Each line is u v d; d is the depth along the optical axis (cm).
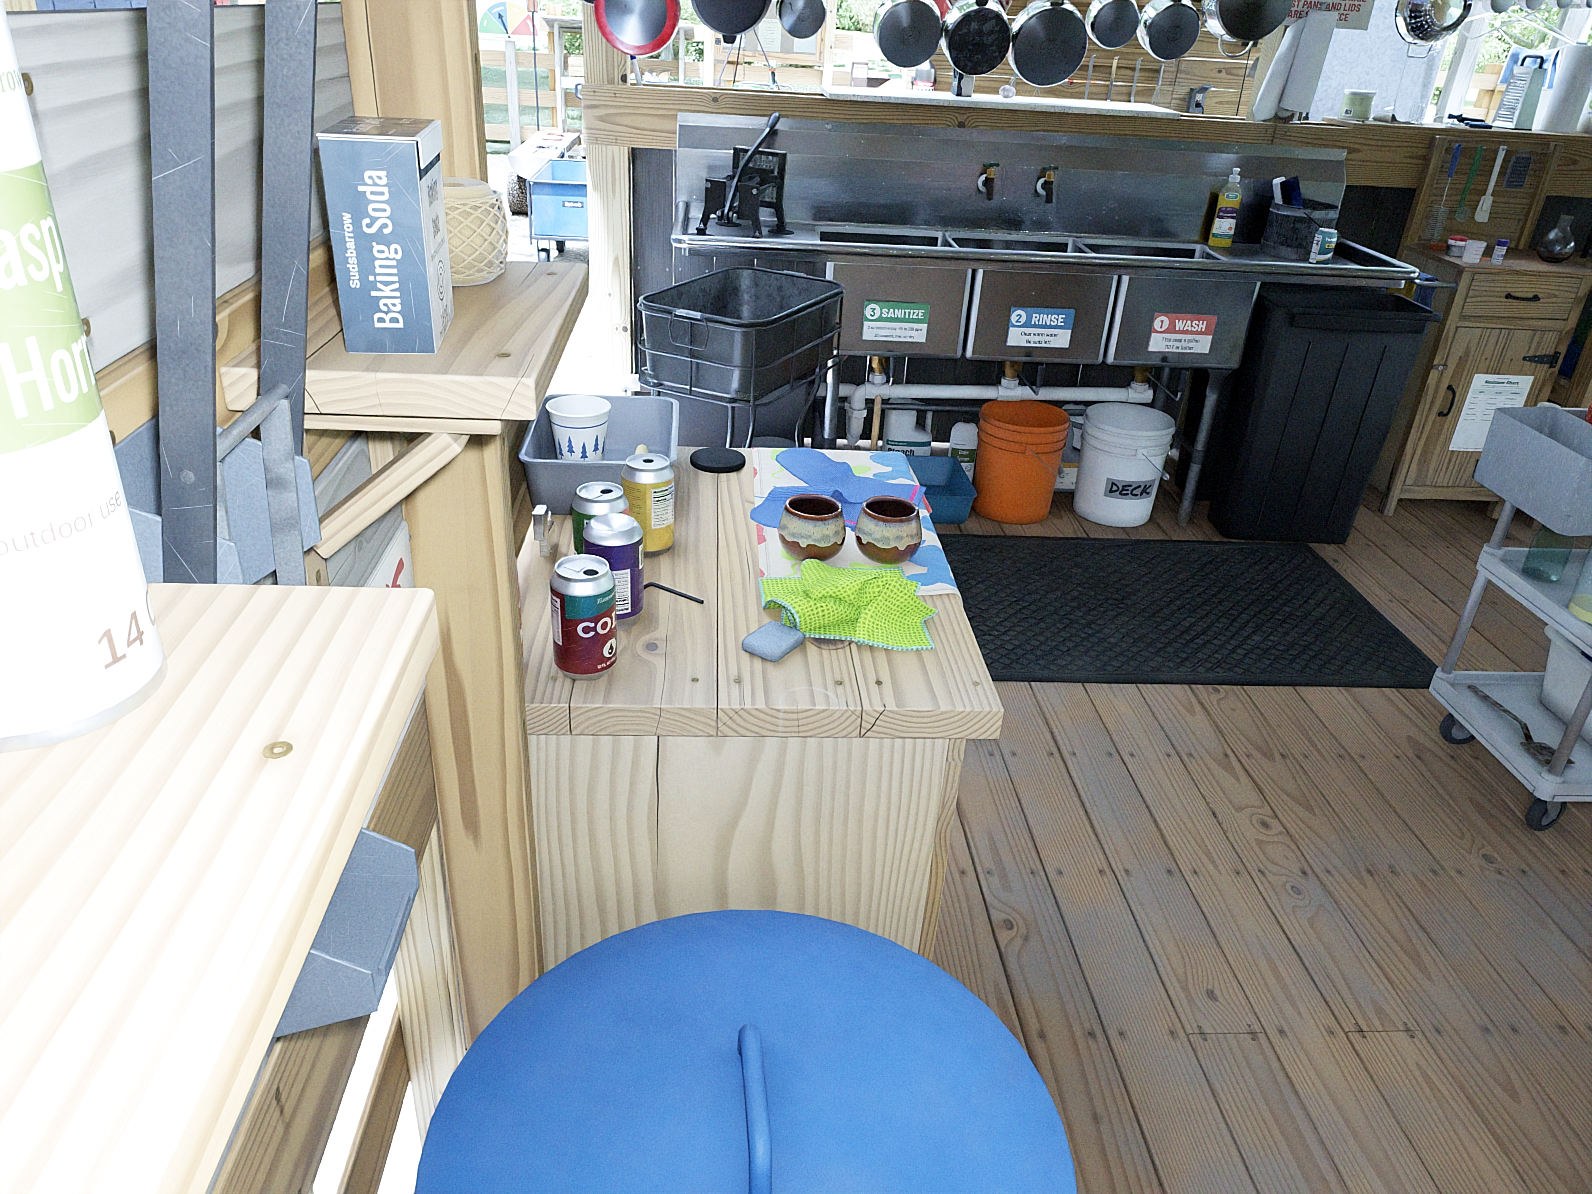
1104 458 376.9
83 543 30.1
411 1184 162.8
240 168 63.2
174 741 31.6
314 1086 78.6
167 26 37.9
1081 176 380.0
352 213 60.6
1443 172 389.9
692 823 124.0
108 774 30.2
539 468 148.5
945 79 607.4
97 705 31.7
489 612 102.9
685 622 129.2
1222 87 618.3
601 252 390.4
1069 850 236.0
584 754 118.6
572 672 115.9
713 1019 104.2
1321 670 307.0
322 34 75.9
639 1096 96.4
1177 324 351.3
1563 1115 185.1
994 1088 100.8
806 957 112.4
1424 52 616.2
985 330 348.8
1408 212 413.6
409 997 151.0
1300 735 279.3
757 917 119.1
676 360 282.6
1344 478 371.2
